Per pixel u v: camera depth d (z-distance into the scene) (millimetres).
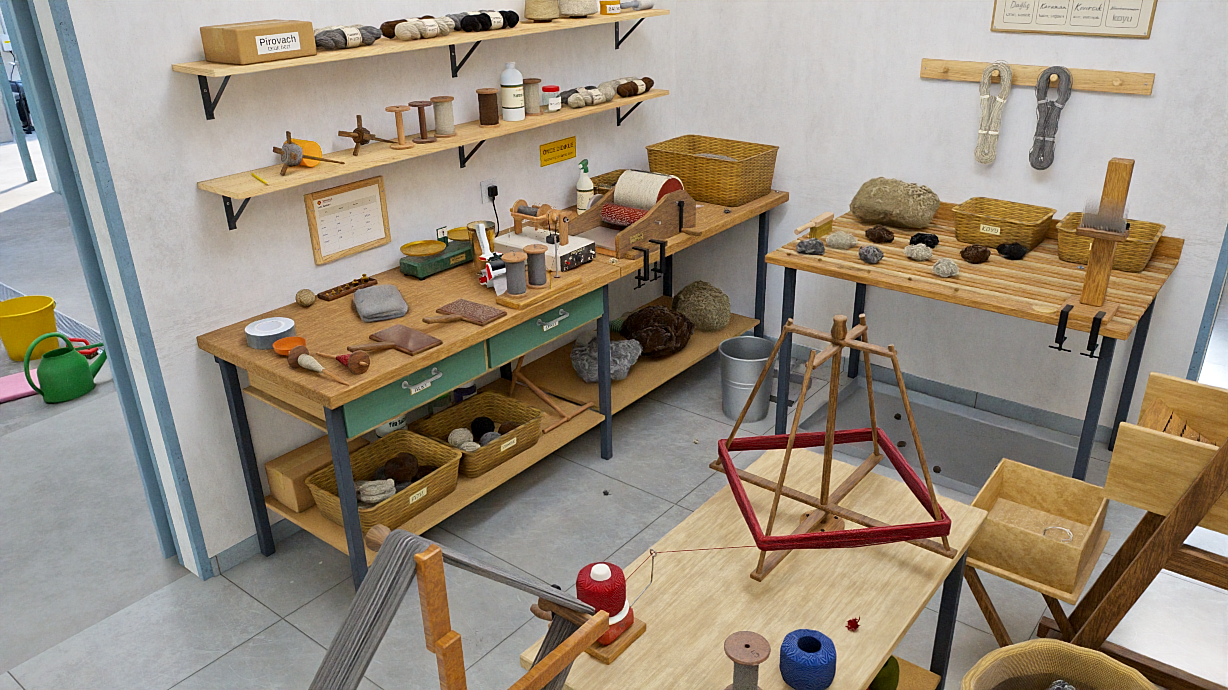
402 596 1030
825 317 4202
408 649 2643
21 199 7308
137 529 3205
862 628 1795
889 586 1907
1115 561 2422
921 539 1929
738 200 3825
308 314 2851
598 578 1716
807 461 2355
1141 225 3220
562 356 3957
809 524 2006
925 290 3002
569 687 1678
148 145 2470
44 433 3841
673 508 3257
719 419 3836
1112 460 2003
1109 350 2786
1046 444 3595
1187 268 3222
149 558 3054
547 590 1257
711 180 3837
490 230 3062
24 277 5619
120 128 2404
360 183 3016
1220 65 2965
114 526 3224
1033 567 2215
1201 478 1858
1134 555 2385
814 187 4012
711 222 3649
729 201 3825
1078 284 3010
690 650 1750
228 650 2654
